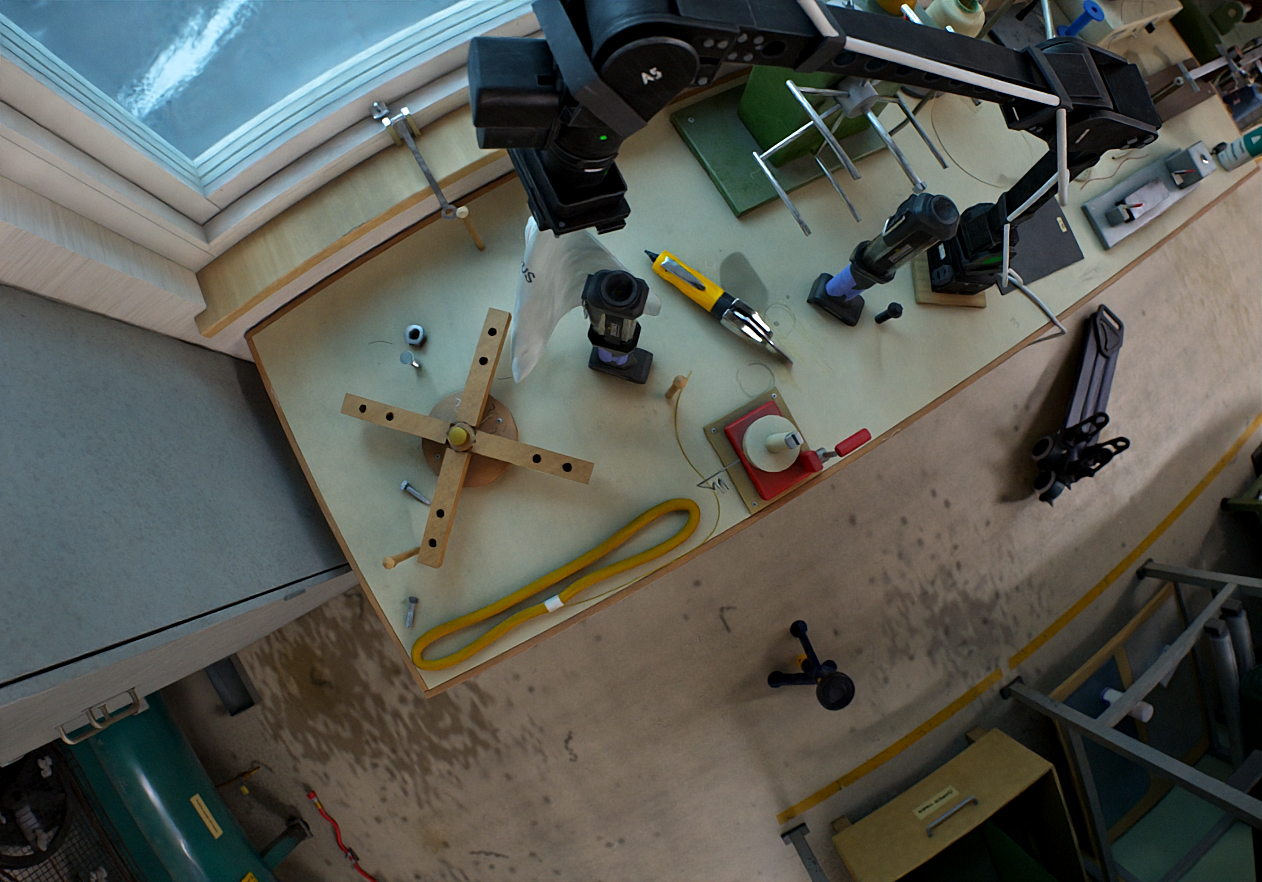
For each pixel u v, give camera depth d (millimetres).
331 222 744
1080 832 1685
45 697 343
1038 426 1759
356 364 858
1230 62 779
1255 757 813
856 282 732
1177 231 875
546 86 303
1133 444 1756
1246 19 808
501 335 797
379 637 1726
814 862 1484
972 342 861
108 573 446
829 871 1688
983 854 1481
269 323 862
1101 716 1290
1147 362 1771
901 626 1729
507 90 296
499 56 296
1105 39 851
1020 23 873
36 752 961
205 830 1284
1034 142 880
